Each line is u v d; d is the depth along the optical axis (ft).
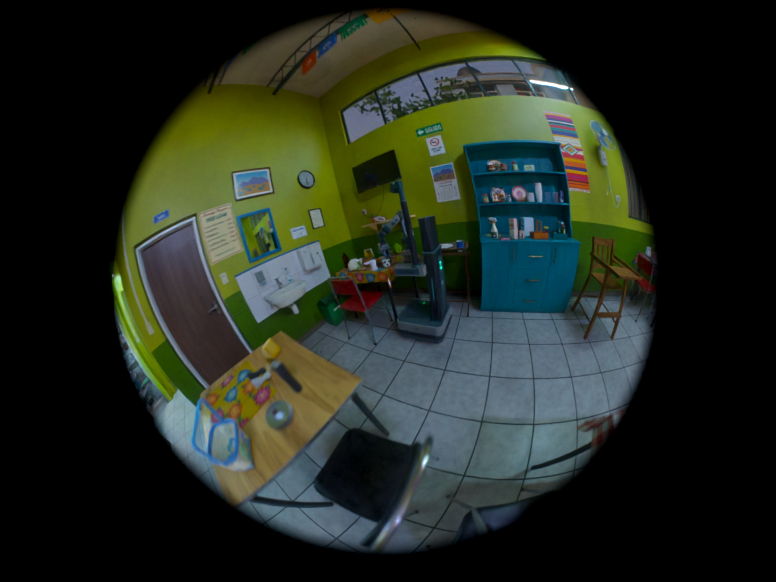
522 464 0.886
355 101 5.134
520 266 4.255
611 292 2.423
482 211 5.277
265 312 5.183
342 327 7.162
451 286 7.463
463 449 1.824
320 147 6.683
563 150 2.129
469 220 5.763
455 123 4.024
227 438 0.631
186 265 2.598
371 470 1.127
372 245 8.782
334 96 5.128
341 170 7.527
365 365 4.823
